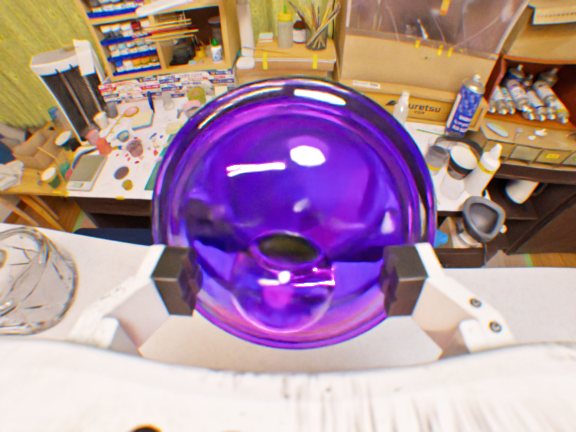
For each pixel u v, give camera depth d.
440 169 0.689
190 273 0.091
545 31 0.631
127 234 0.522
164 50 0.792
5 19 0.917
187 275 0.087
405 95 0.678
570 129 0.850
